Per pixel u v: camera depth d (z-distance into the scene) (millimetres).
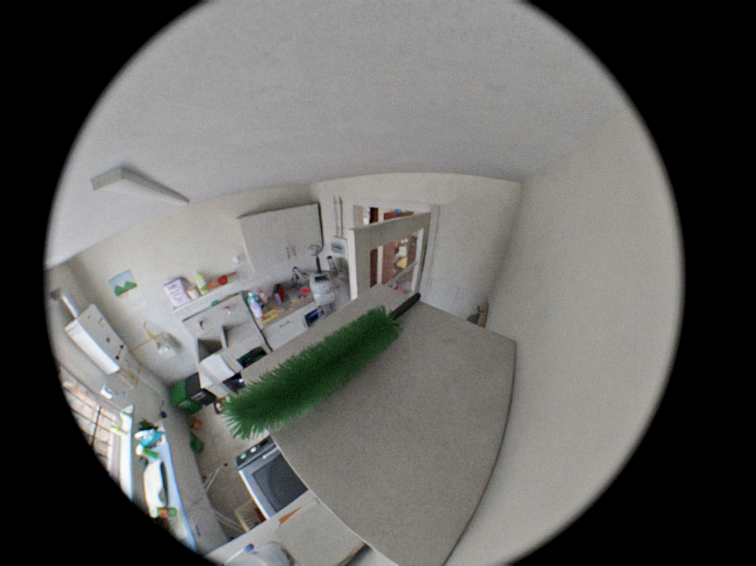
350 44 66
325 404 213
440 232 1145
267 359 279
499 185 730
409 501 88
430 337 330
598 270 81
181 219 1006
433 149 435
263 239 1568
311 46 62
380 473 124
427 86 128
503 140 230
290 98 148
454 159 520
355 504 89
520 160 310
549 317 177
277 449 626
